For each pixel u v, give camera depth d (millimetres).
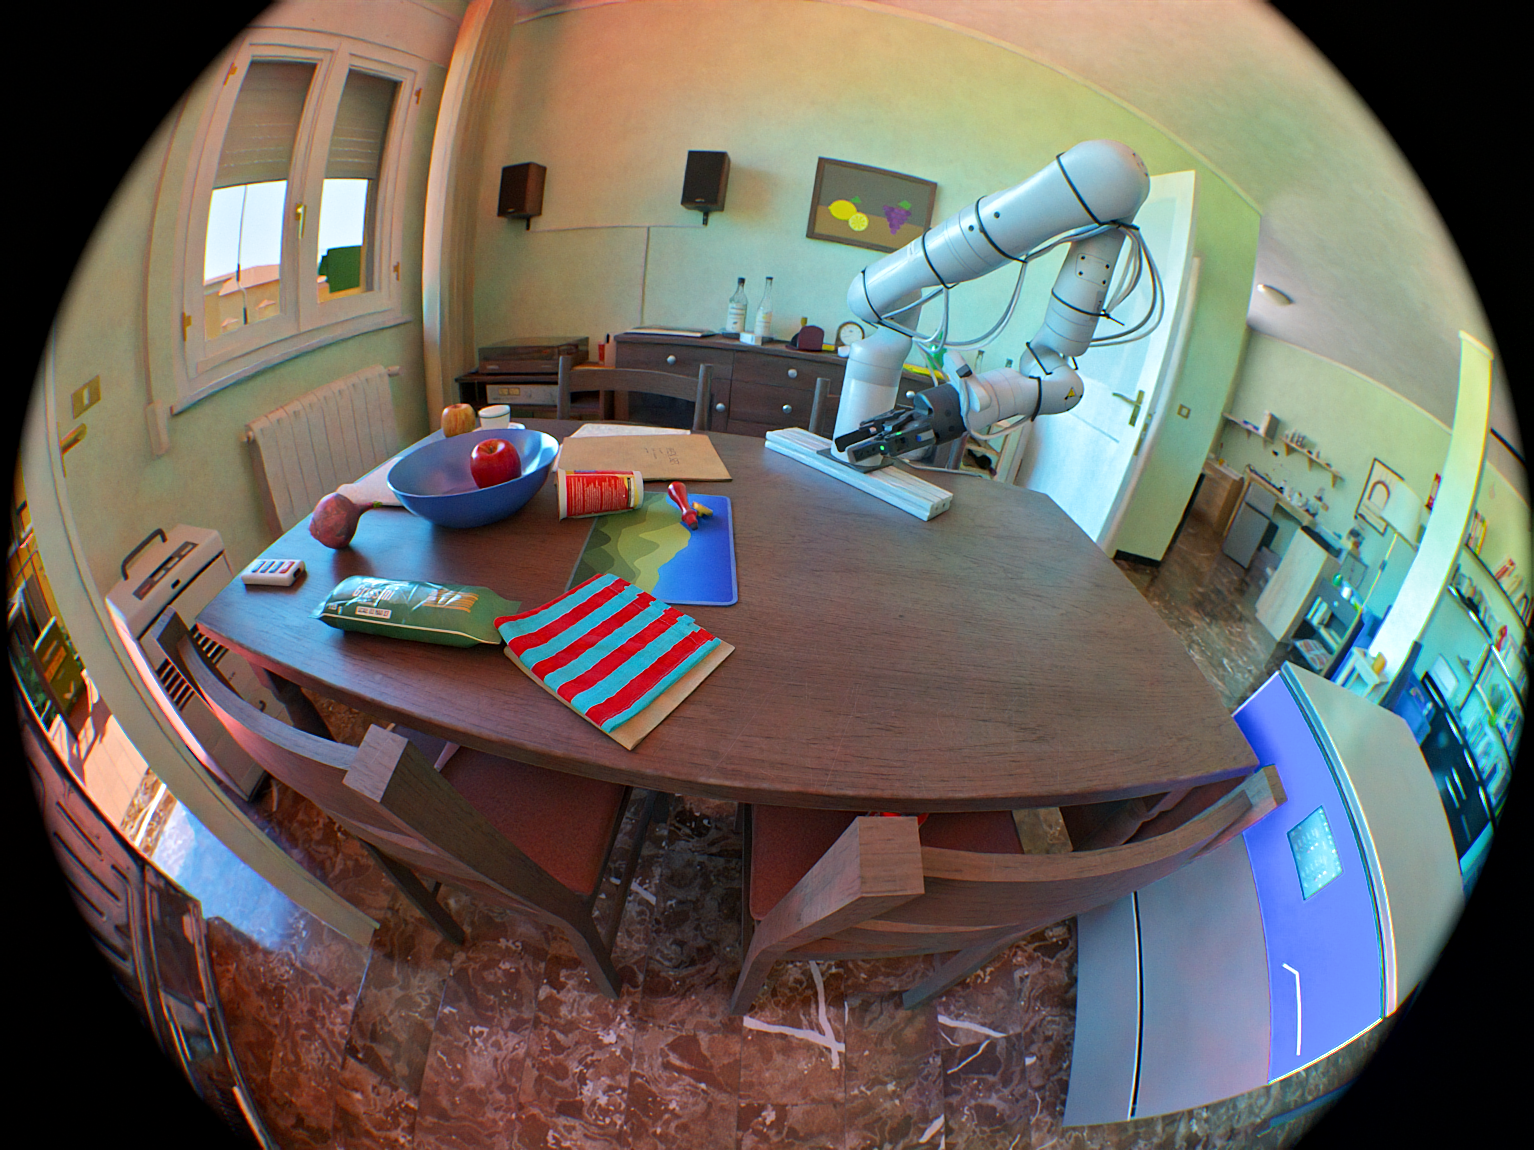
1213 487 4060
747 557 565
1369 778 234
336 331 1113
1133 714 413
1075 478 1831
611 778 323
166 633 159
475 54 780
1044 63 1024
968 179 1549
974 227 423
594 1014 610
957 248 461
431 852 282
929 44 1108
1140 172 235
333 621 334
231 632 297
